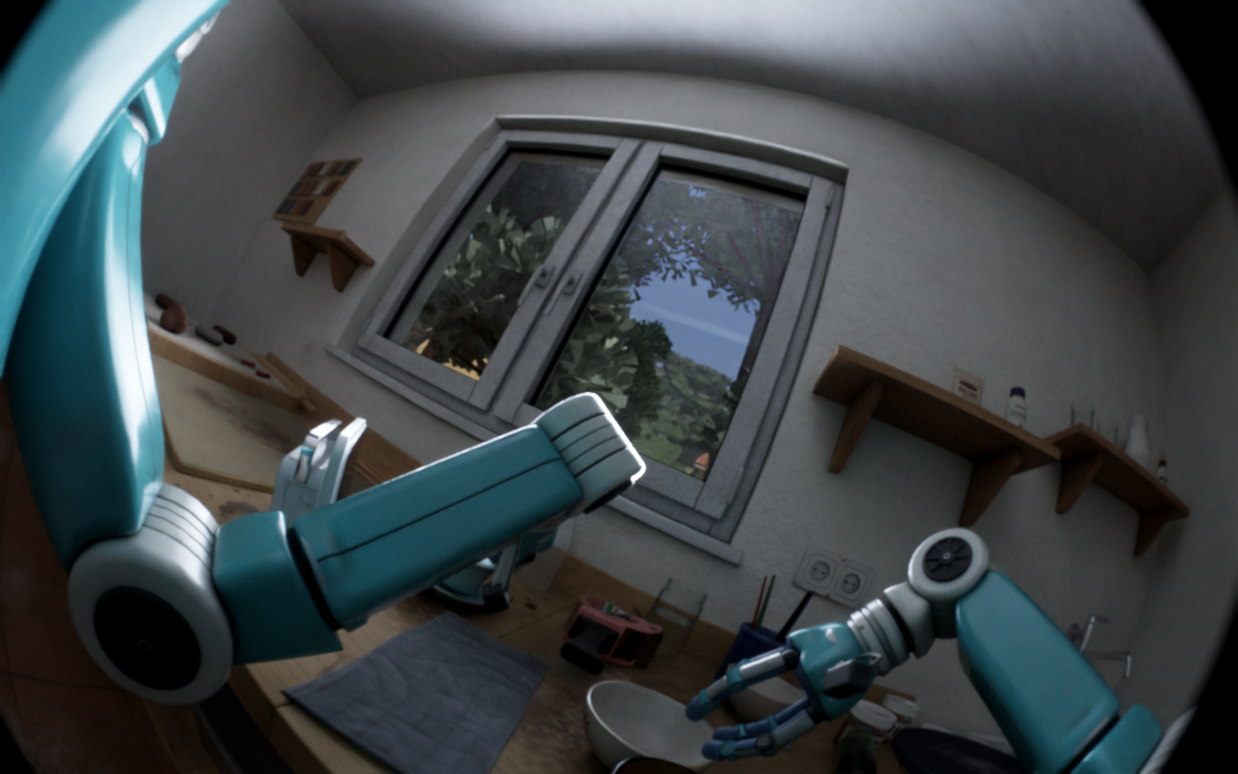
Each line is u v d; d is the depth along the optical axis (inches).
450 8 46.87
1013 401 22.17
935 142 34.80
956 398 21.22
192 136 47.00
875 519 27.39
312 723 6.84
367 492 7.88
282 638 5.68
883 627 8.84
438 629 15.58
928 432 26.30
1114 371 20.88
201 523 5.96
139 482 3.91
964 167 32.83
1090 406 21.79
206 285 65.39
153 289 53.18
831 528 28.27
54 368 2.41
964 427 22.44
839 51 32.86
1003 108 24.09
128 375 3.88
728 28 37.60
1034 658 4.46
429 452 39.67
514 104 55.31
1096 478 19.15
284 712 6.55
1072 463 20.52
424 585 8.03
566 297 43.22
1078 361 23.36
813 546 27.93
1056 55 12.14
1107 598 15.24
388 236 52.47
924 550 9.64
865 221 34.64
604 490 10.49
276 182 71.15
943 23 20.60
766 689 20.13
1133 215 16.50
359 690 9.14
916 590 8.89
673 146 46.37
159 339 22.53
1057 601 18.53
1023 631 5.25
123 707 12.92
